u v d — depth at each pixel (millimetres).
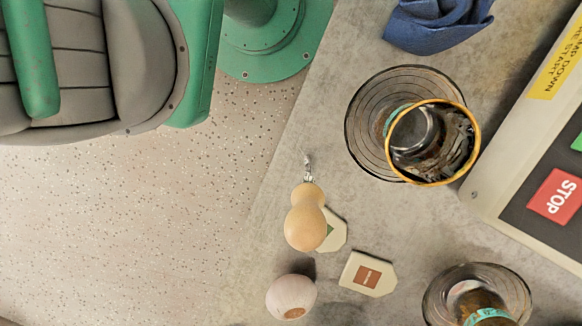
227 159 1284
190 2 312
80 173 1388
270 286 323
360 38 270
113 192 1396
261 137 1239
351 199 314
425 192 303
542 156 214
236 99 1207
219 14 356
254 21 897
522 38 255
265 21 957
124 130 358
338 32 270
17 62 196
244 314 373
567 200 202
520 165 222
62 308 1643
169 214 1395
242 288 362
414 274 330
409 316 346
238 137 1251
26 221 1503
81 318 1648
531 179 217
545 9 248
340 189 312
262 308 367
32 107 207
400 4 244
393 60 272
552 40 253
